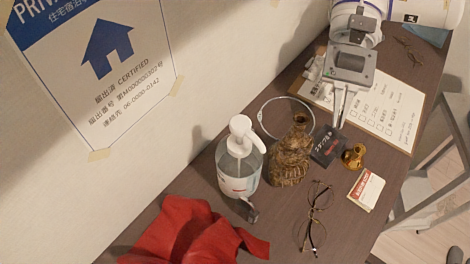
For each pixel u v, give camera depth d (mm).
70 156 280
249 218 445
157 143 411
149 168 430
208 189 504
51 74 208
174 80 359
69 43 208
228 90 503
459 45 867
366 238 446
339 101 466
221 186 468
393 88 632
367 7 437
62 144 262
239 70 493
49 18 180
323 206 482
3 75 175
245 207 438
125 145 351
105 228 414
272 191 500
